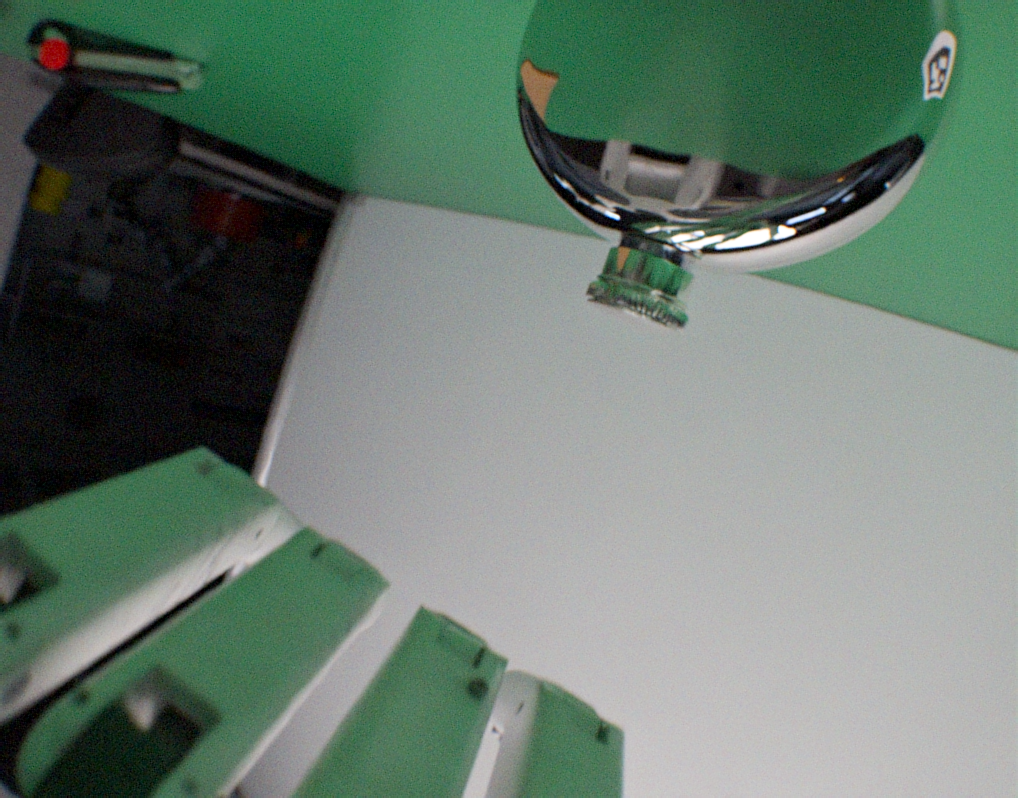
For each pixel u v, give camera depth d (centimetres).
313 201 222.0
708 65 10.5
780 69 9.8
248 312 510.5
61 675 5.2
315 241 454.7
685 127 10.7
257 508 8.4
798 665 43.4
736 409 50.1
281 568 7.4
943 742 35.4
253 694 5.4
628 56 11.3
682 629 50.1
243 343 516.6
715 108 10.4
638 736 50.8
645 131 11.1
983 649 35.0
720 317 52.1
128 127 96.9
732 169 10.3
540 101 12.5
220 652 5.7
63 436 432.0
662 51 10.9
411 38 27.4
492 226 71.7
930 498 39.2
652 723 50.3
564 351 62.5
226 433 532.4
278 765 85.6
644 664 51.8
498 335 68.6
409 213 82.4
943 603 37.4
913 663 38.0
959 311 34.8
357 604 7.7
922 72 8.7
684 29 10.7
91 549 5.7
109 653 333.2
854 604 41.6
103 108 97.3
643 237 11.5
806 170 9.7
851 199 9.5
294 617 6.8
